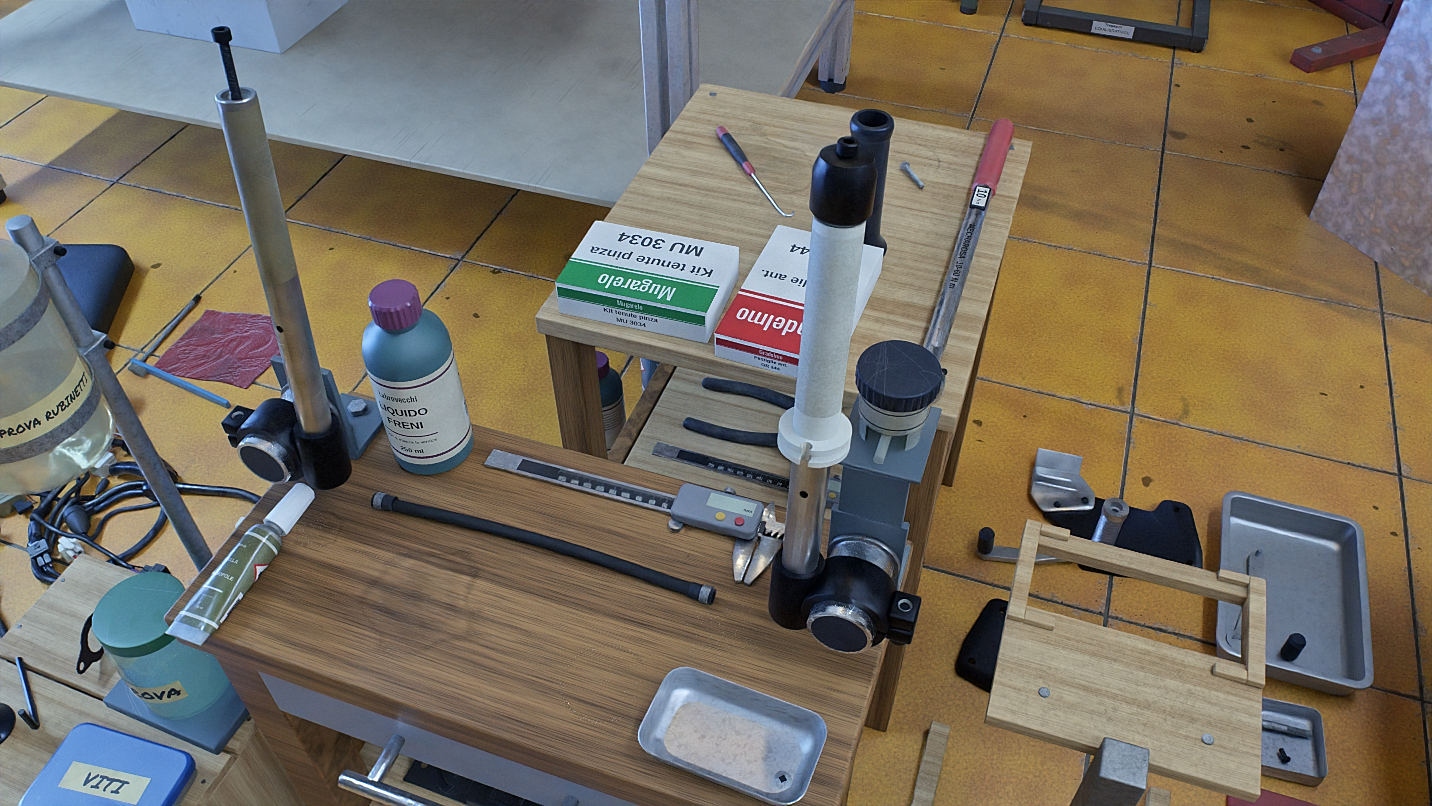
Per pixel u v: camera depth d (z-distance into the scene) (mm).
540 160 1480
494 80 1633
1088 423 1456
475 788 966
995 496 1369
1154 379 1513
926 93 2056
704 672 680
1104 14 2281
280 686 752
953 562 1298
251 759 930
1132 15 2278
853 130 852
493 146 1506
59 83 1644
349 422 842
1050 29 2234
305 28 1736
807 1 1808
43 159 1924
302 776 888
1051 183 1847
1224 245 1725
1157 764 725
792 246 907
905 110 2013
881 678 1077
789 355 819
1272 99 2039
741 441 1103
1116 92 2057
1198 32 2146
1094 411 1471
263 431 746
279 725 822
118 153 1935
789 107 1107
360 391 1507
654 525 784
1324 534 1306
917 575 949
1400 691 1172
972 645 1207
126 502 1370
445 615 732
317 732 851
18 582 1284
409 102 1590
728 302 894
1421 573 1280
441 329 756
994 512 1351
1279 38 2208
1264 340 1568
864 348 855
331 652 712
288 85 1629
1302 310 1614
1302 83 2084
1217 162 1890
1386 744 1128
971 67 2124
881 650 712
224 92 606
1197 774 720
